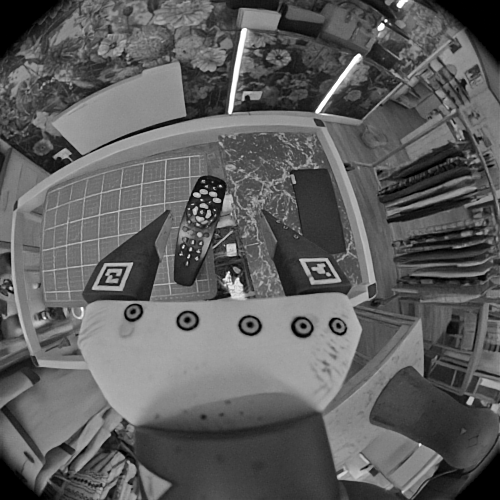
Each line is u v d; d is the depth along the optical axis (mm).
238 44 551
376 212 1498
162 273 308
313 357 51
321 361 50
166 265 311
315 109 1292
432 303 1064
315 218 353
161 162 320
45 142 550
